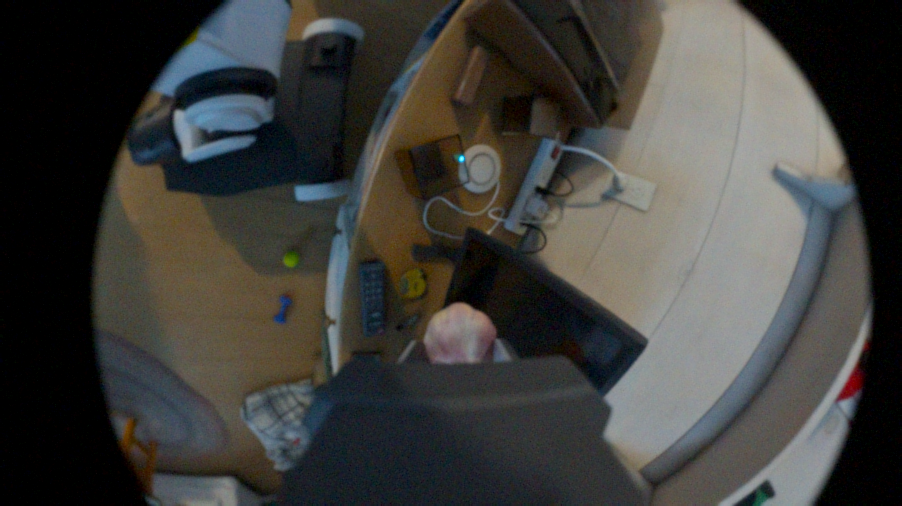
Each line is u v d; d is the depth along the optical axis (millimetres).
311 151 402
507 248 304
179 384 374
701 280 267
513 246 552
